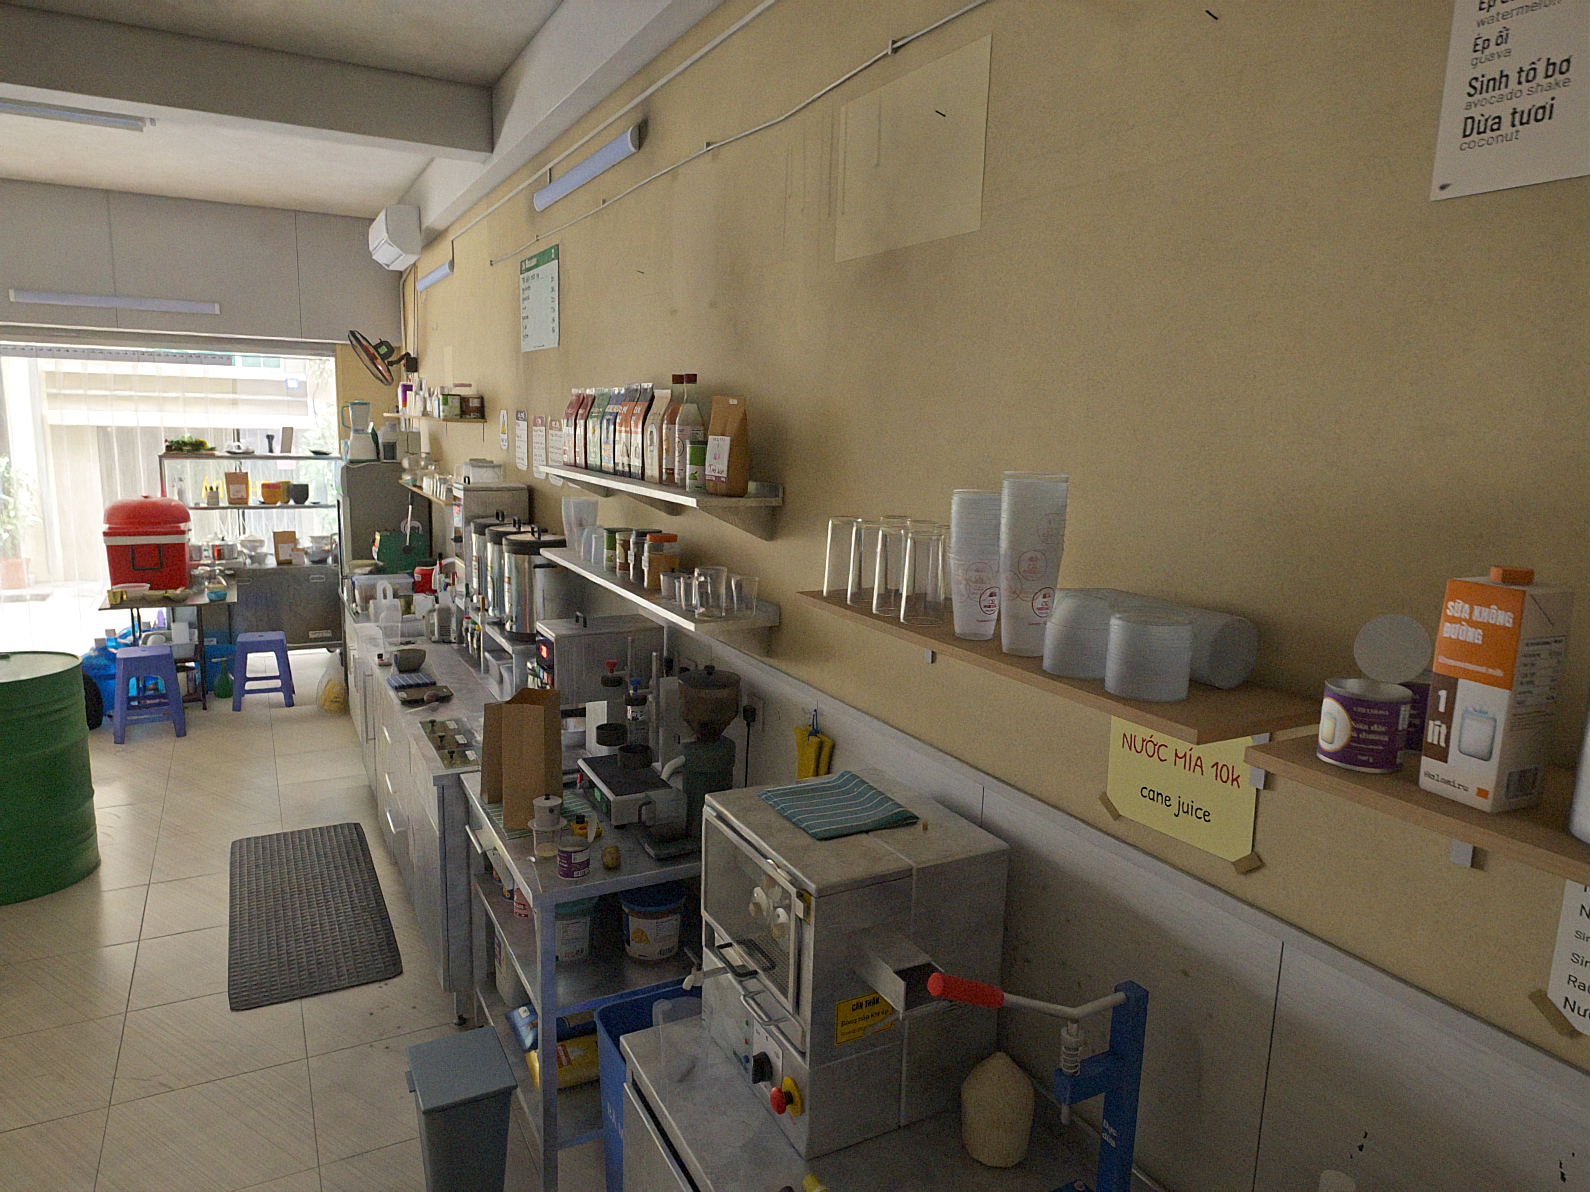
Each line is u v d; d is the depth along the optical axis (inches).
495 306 200.55
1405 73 44.68
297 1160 105.49
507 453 198.49
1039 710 67.84
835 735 91.02
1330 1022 49.87
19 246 262.00
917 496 78.74
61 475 421.93
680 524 121.83
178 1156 105.53
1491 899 43.44
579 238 150.45
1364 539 47.49
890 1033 65.12
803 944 62.16
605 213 139.56
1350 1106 49.19
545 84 145.14
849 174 84.69
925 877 64.33
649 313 126.99
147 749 227.14
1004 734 71.15
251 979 137.73
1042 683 52.92
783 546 98.82
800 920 67.26
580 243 150.16
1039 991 68.69
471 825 122.26
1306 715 47.80
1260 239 51.40
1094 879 63.54
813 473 92.85
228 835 183.62
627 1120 74.50
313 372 454.35
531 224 173.60
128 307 274.33
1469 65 42.23
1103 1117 58.25
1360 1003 48.44
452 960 126.69
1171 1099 59.04
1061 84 62.91
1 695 151.98
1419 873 46.09
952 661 75.97
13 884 156.47
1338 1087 49.69
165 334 290.25
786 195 94.42
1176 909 57.94
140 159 233.43
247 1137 108.56
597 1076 107.22
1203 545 55.49
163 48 151.48
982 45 69.14
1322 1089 50.46
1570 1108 40.80
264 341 302.08
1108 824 62.88
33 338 276.17
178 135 211.09
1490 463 42.52
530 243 173.85
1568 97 39.20
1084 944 64.64
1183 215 55.45
